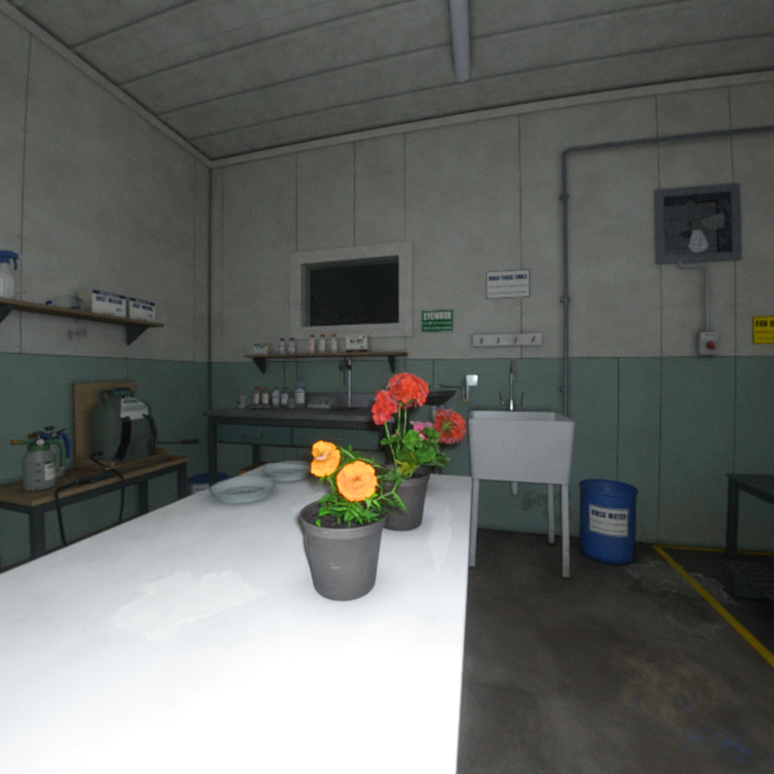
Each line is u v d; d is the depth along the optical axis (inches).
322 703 11.78
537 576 76.31
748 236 83.78
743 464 84.71
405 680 12.74
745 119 83.34
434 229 103.52
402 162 105.68
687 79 86.20
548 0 68.30
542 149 95.69
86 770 9.34
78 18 70.26
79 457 81.13
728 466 85.56
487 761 38.50
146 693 11.97
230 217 121.20
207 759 9.84
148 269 99.98
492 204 99.28
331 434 88.39
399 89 92.28
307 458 114.79
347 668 13.29
